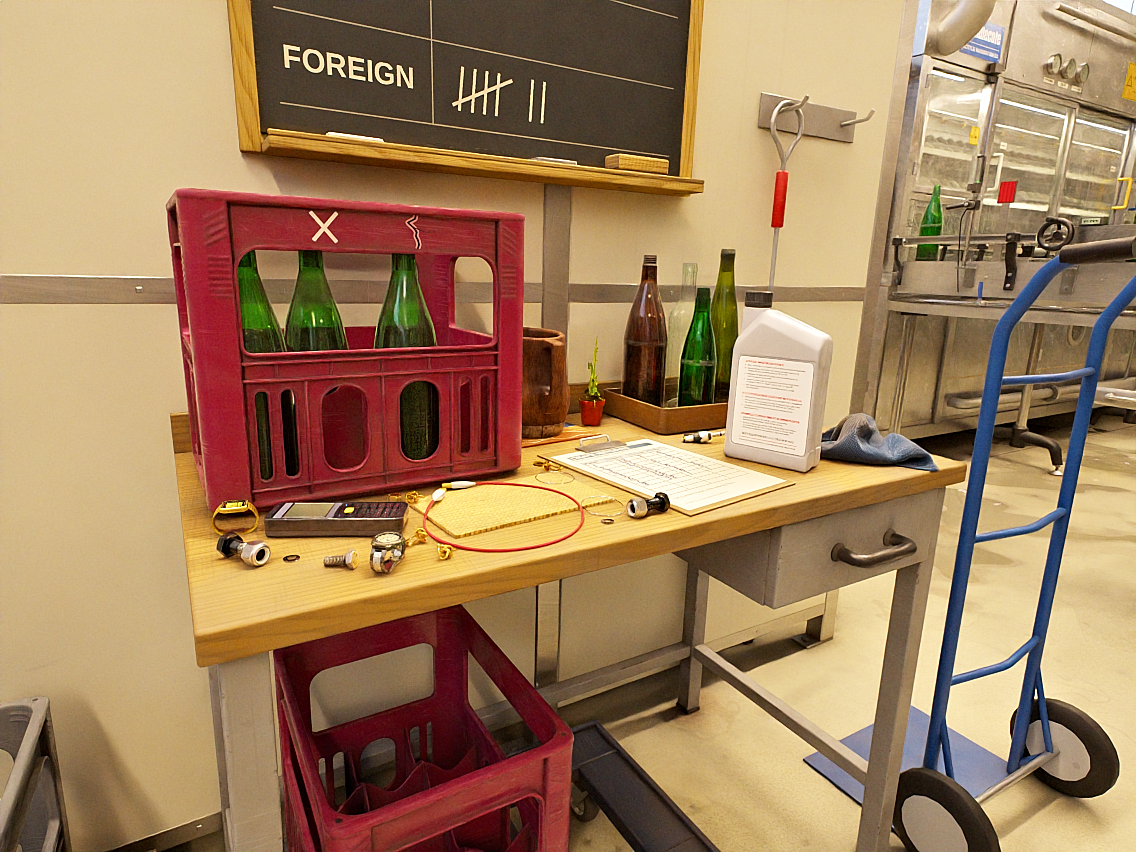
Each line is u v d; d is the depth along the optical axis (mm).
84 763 1068
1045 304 3668
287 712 952
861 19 1579
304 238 751
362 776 1326
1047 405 4648
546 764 825
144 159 943
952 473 1072
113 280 953
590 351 1389
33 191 891
